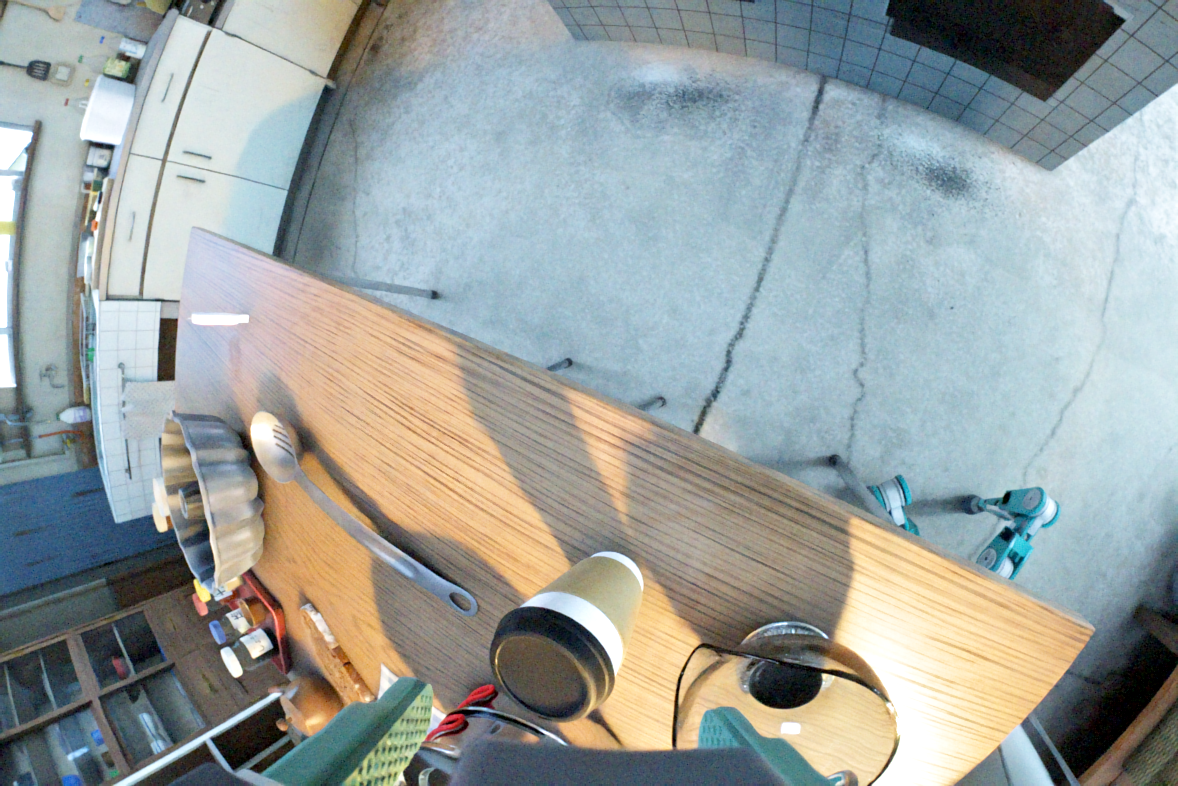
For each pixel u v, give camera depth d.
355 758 0.059
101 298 0.837
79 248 0.877
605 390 0.999
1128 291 0.452
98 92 0.554
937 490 0.720
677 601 0.252
